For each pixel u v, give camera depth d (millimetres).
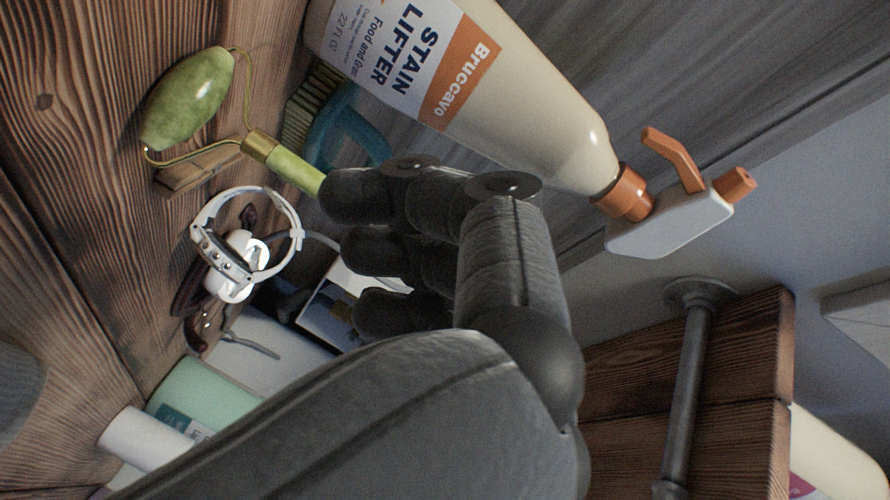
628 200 306
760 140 367
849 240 412
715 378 471
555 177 303
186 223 322
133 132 196
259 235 583
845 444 436
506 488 52
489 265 79
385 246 134
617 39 354
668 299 552
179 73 185
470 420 51
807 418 427
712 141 383
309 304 853
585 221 506
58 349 262
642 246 327
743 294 508
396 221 122
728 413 436
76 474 495
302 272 897
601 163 296
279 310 752
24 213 166
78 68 147
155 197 254
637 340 612
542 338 63
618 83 379
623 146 420
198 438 609
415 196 114
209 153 267
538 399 59
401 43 270
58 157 165
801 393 591
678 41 338
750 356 452
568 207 501
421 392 51
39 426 310
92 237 220
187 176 244
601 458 542
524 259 79
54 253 201
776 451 384
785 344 439
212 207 335
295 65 320
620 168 308
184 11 177
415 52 271
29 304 206
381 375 52
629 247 330
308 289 750
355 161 587
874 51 297
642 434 510
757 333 460
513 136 294
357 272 139
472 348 58
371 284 713
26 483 361
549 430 59
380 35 270
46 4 123
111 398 430
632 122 399
